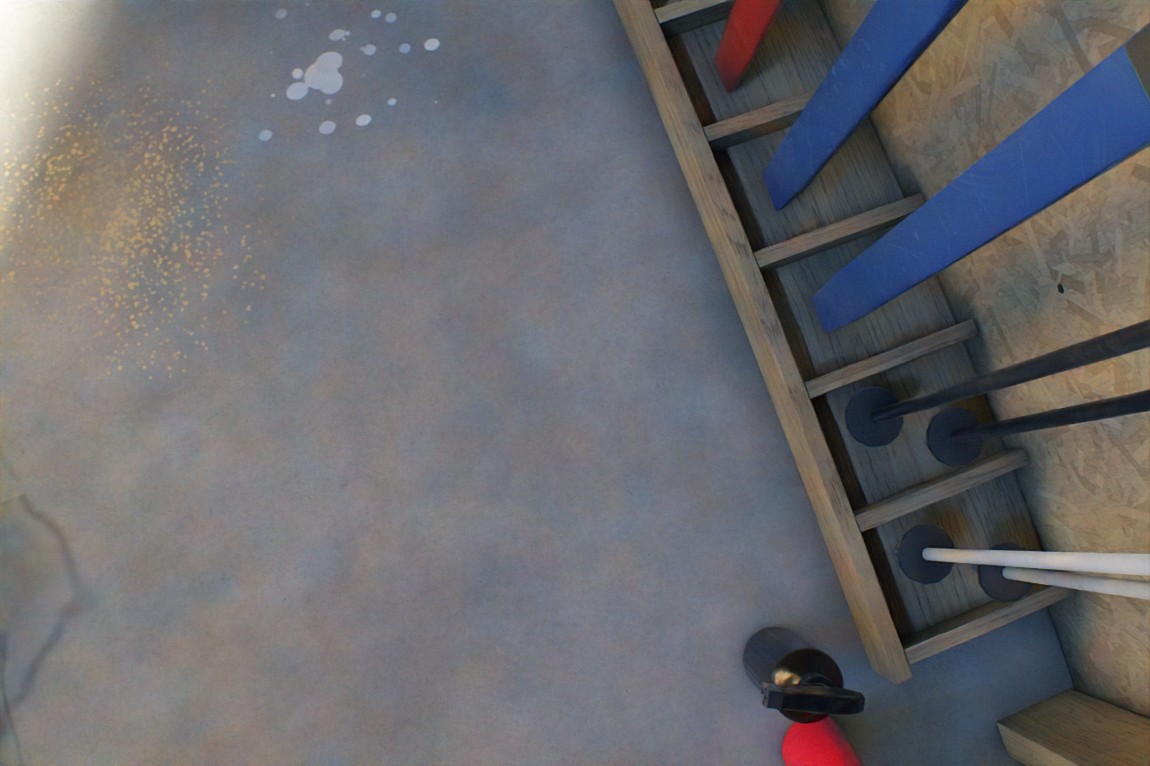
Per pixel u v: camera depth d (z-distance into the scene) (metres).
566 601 1.023
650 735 1.006
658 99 1.057
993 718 1.003
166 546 1.033
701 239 1.066
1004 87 0.762
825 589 1.021
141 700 1.014
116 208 1.078
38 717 1.012
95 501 1.039
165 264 1.069
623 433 1.043
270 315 1.061
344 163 1.080
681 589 1.023
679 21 1.019
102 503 1.039
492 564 1.028
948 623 0.960
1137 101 0.455
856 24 0.989
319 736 1.009
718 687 1.011
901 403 0.848
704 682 1.012
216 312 1.062
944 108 0.874
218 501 1.038
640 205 1.071
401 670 1.016
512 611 1.022
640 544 1.029
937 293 1.016
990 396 0.996
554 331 1.056
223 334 1.059
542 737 1.007
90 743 1.009
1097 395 0.786
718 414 1.044
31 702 1.014
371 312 1.060
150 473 1.042
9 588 1.029
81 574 1.030
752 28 0.910
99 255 1.071
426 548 1.031
